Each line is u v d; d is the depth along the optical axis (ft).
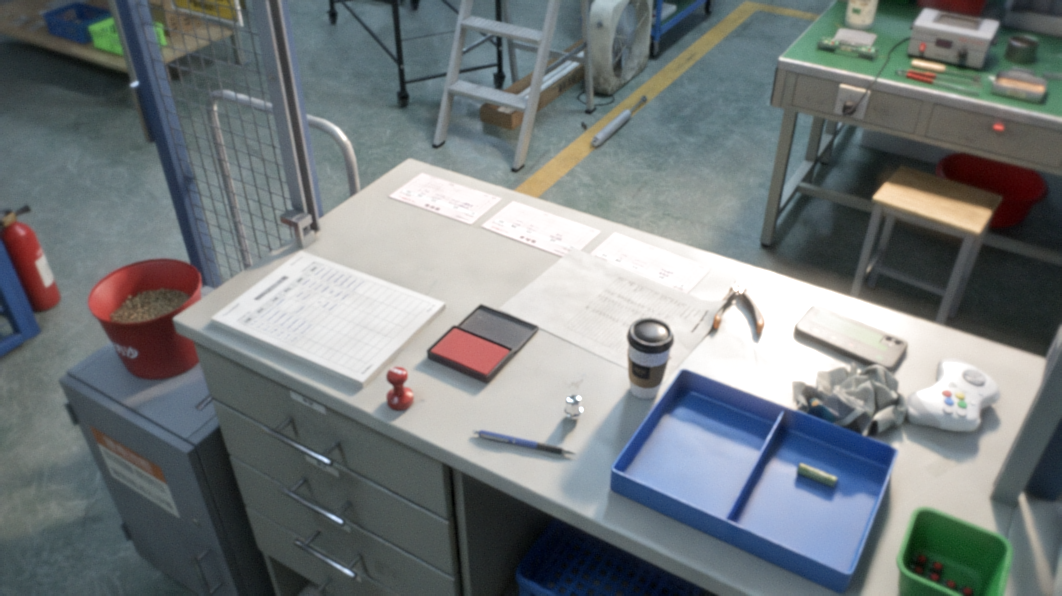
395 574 4.829
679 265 4.881
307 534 5.174
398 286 4.679
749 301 4.552
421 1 16.947
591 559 5.188
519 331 4.427
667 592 5.053
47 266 9.230
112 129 12.736
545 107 13.216
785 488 3.615
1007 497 3.527
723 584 3.289
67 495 7.370
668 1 15.363
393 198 5.464
